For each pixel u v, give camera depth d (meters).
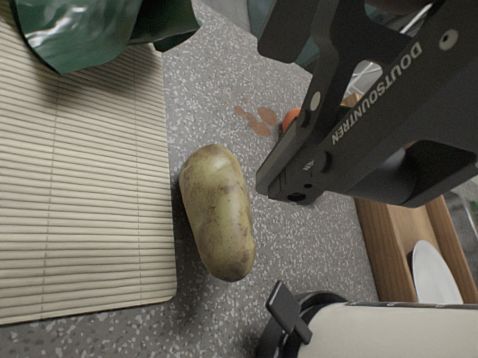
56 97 0.206
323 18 0.073
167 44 0.276
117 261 0.197
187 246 0.239
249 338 0.249
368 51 0.072
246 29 2.313
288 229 0.332
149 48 0.279
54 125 0.199
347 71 0.074
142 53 0.271
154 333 0.200
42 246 0.172
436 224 0.646
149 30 0.224
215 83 0.332
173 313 0.213
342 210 0.428
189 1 0.207
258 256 0.287
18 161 0.178
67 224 0.184
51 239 0.176
